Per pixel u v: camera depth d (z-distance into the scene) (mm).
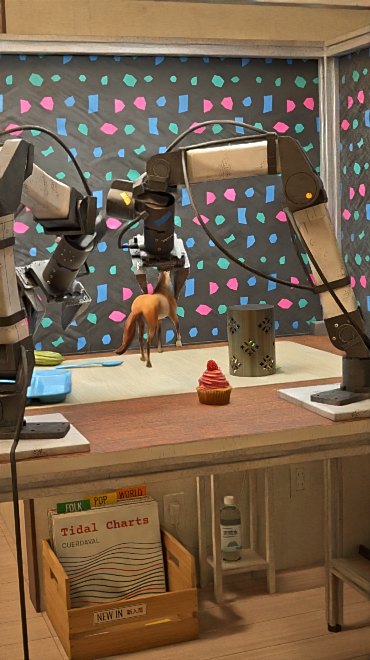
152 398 1765
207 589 2928
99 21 2654
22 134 2203
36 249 2247
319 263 1628
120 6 2669
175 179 1656
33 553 2769
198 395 1703
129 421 1584
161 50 2249
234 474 2967
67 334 2297
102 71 2248
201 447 1445
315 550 3101
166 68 2298
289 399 1688
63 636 2544
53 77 2211
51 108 2218
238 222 2409
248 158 1630
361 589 2415
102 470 1407
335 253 1620
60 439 1421
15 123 2195
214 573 2816
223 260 2408
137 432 1506
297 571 3044
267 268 2452
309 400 1633
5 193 1372
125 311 2339
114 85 2261
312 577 2990
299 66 2413
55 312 2281
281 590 2899
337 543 2574
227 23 2782
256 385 1848
